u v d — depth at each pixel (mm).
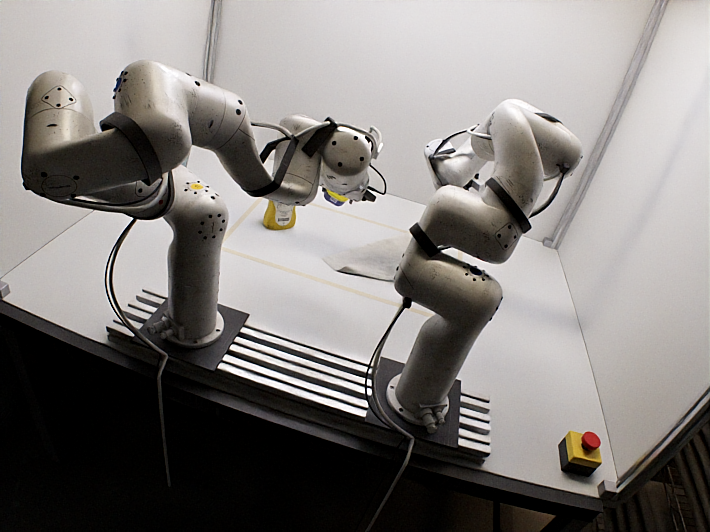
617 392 1007
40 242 1063
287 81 1619
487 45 1422
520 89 1471
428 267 730
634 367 970
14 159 894
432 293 727
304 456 1577
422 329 801
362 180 819
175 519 1282
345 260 1329
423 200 1752
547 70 1419
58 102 471
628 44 1313
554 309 1367
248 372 882
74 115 478
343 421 867
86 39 986
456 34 1425
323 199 1609
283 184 667
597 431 986
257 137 1754
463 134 1592
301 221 1455
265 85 1641
